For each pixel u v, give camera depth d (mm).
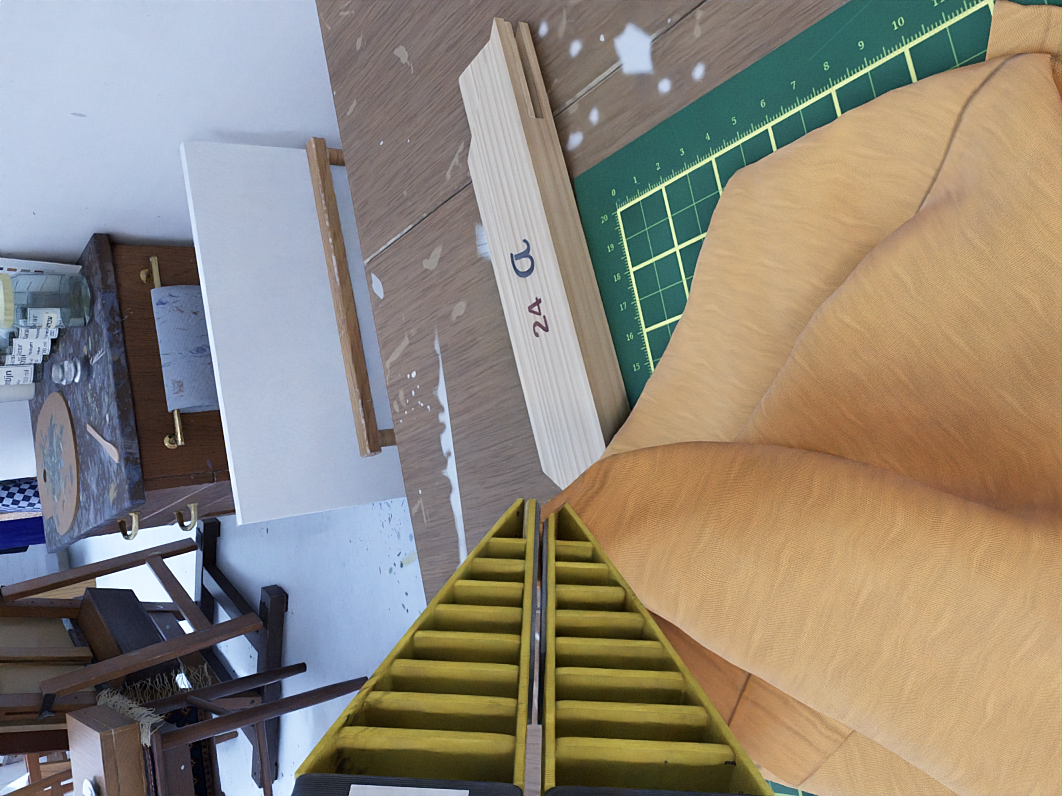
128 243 1500
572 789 137
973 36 250
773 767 285
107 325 1394
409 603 2257
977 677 224
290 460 1126
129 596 3077
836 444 277
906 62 266
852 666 229
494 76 394
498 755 148
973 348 238
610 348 369
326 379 1179
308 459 1139
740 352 302
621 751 146
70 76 1011
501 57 388
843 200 272
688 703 162
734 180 304
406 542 2249
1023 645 218
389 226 510
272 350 1148
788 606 228
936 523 217
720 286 308
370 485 1177
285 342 1160
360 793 135
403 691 166
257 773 2985
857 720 235
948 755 231
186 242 1546
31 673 2669
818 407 273
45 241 1425
